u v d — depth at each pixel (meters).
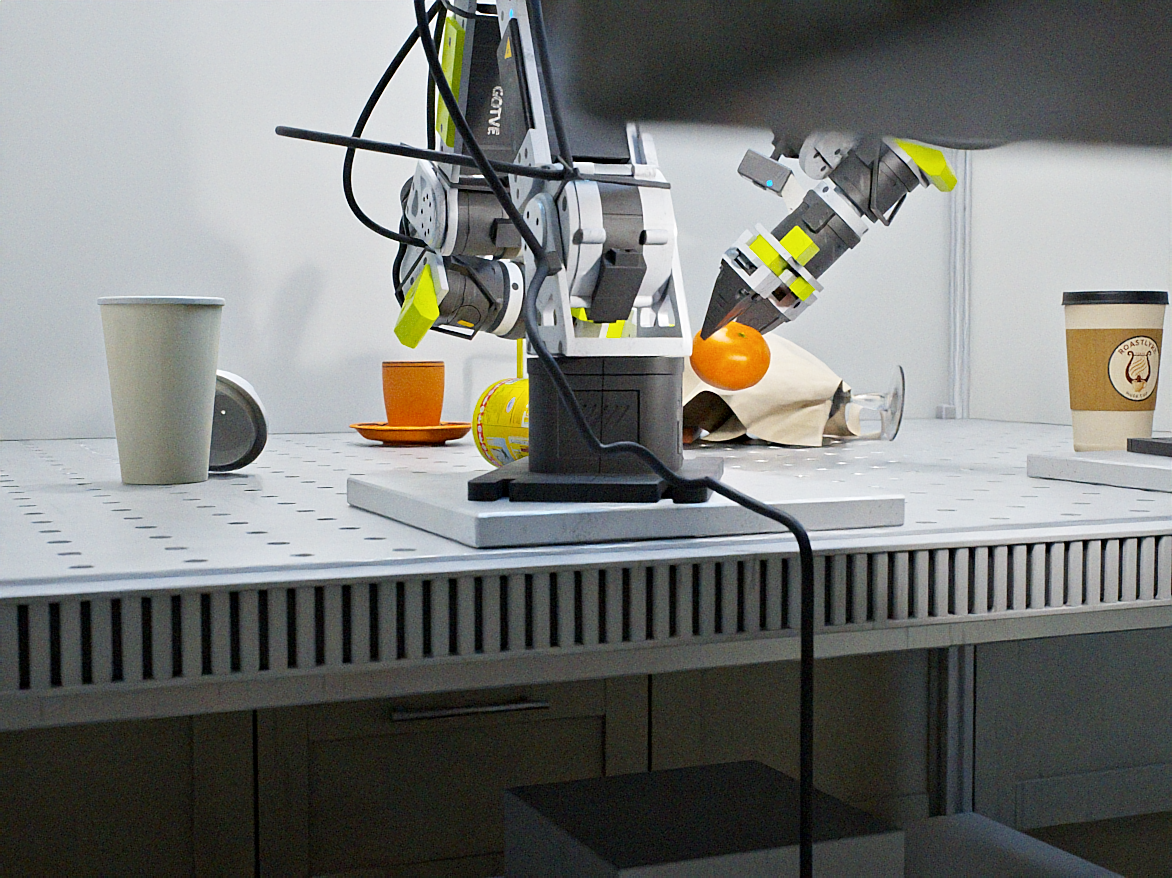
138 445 1.183
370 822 2.025
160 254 1.788
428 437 1.615
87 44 1.747
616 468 0.925
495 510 0.824
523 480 0.883
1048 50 0.105
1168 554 0.925
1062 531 0.907
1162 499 1.058
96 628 0.698
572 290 0.943
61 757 1.885
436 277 1.250
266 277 1.834
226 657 0.721
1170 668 2.471
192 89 1.792
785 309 1.450
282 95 1.830
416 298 1.235
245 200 1.821
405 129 1.887
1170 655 2.470
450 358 1.924
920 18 0.097
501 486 0.892
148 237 1.782
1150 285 1.870
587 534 0.831
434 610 0.757
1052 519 0.940
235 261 1.820
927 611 0.864
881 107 0.130
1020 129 0.144
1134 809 2.451
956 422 2.089
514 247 1.209
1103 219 1.939
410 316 1.237
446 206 1.190
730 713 2.201
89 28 1.747
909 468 1.325
